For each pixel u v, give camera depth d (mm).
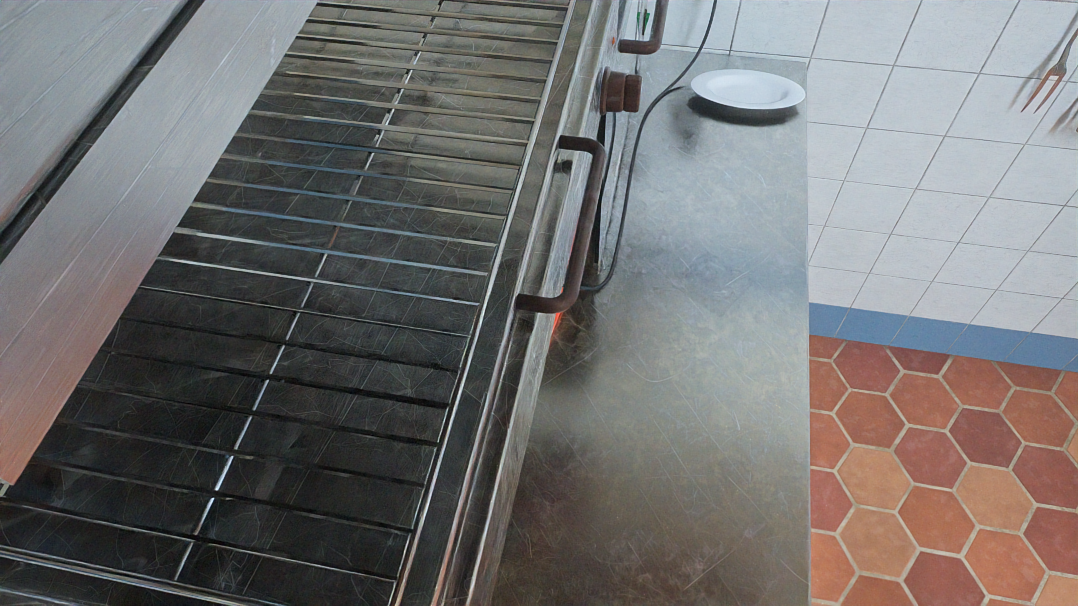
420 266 430
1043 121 1397
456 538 362
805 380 996
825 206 1682
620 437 957
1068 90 1336
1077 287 1735
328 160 525
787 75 1358
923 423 1927
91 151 94
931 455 1876
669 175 1223
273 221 493
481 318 406
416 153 482
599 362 1022
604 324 1058
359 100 514
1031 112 1386
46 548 371
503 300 450
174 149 109
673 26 1386
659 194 1199
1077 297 1762
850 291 1906
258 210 458
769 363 1013
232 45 120
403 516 375
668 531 885
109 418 412
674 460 936
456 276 462
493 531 393
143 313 453
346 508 378
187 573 362
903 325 1977
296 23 139
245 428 378
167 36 107
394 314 447
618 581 854
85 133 95
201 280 467
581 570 862
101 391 423
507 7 624
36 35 83
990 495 1812
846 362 2038
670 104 1323
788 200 1182
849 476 1852
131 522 346
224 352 435
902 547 1748
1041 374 1997
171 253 480
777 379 998
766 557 864
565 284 440
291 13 136
